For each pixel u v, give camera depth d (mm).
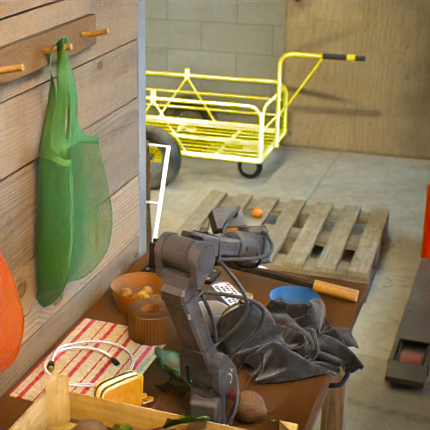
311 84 6442
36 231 2158
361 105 6351
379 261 4830
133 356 2209
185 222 4978
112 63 2450
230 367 1879
